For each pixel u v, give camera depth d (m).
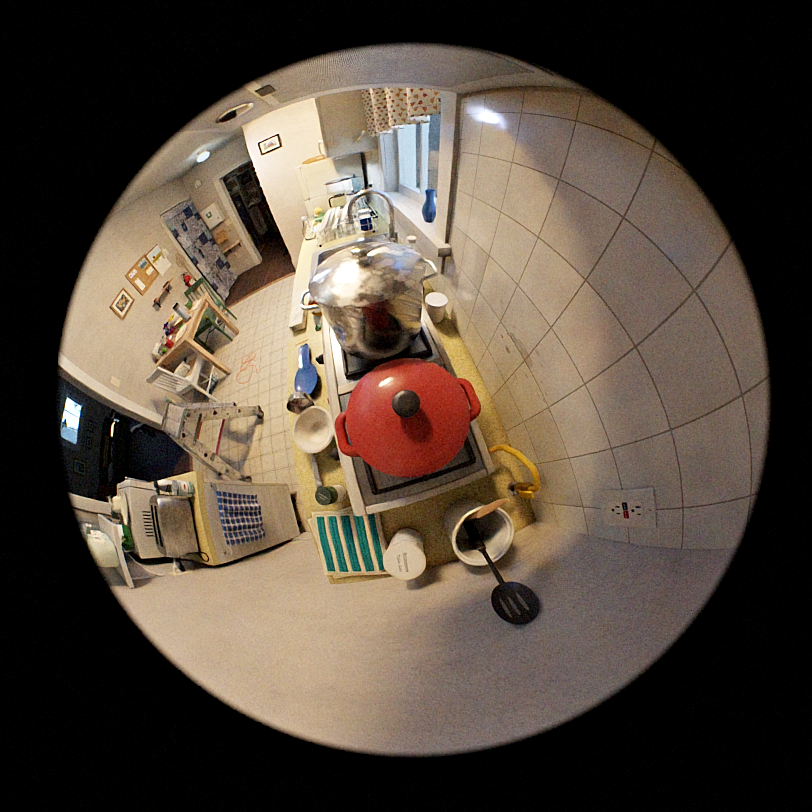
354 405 0.321
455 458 0.428
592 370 0.214
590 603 0.094
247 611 0.176
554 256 0.201
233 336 1.893
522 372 0.393
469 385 0.354
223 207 1.216
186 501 0.408
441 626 0.176
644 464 0.137
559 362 0.279
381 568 0.402
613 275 0.127
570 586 0.148
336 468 0.507
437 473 0.402
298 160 0.857
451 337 0.655
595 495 0.232
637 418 0.149
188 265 1.204
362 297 0.301
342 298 0.302
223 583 0.268
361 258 0.315
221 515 0.507
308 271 0.841
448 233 0.449
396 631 0.180
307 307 0.350
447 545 0.432
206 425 1.464
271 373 1.662
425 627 0.181
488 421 0.551
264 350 1.770
